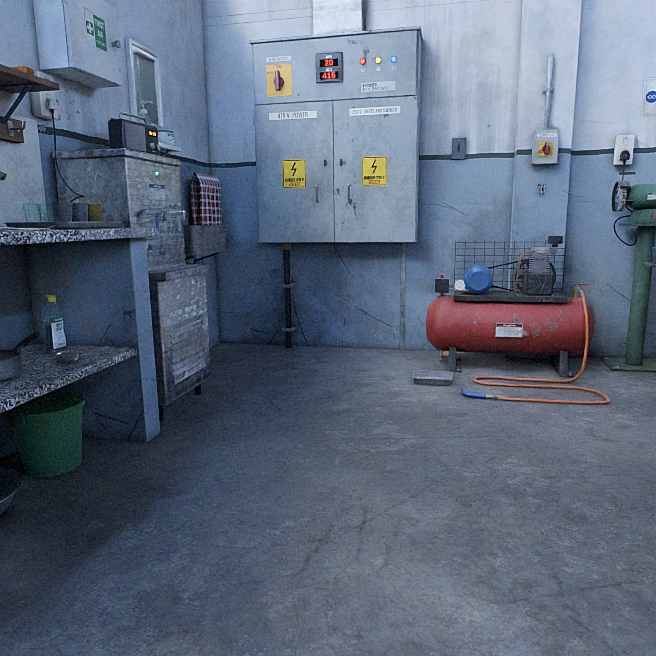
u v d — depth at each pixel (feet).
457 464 6.494
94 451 6.994
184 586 4.381
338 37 10.597
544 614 4.022
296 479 6.168
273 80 11.008
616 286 11.079
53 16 7.057
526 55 10.267
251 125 12.005
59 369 5.976
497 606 4.111
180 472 6.377
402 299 12.028
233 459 6.707
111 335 7.040
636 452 6.762
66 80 7.733
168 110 10.492
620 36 10.226
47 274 7.065
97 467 6.535
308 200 11.330
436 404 8.603
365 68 10.603
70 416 6.290
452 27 10.793
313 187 11.256
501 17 10.579
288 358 11.594
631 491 5.804
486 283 10.083
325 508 5.540
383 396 9.025
